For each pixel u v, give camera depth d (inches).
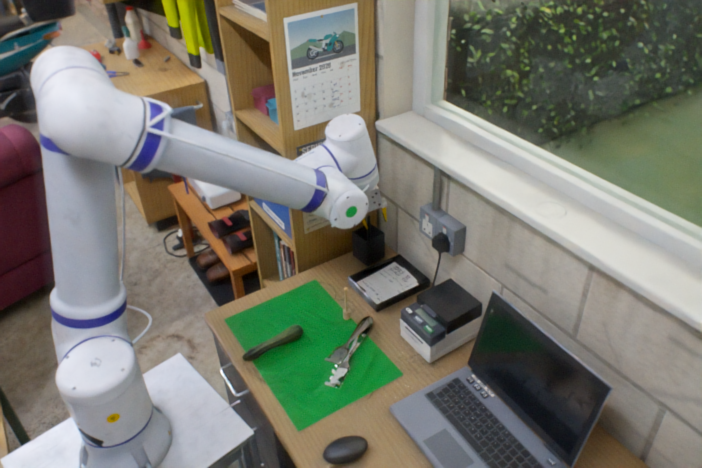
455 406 54.65
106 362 48.49
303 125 63.36
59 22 270.95
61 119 37.31
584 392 46.98
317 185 50.06
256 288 113.99
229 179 45.35
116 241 50.45
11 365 100.83
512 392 53.59
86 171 44.77
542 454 50.33
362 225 75.64
